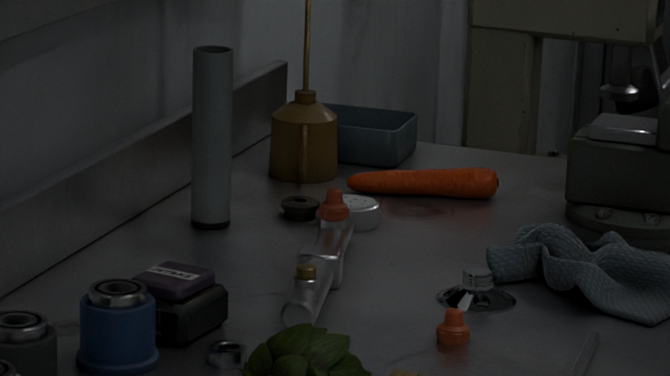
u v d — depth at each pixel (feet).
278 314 5.987
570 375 5.476
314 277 5.920
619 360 5.702
